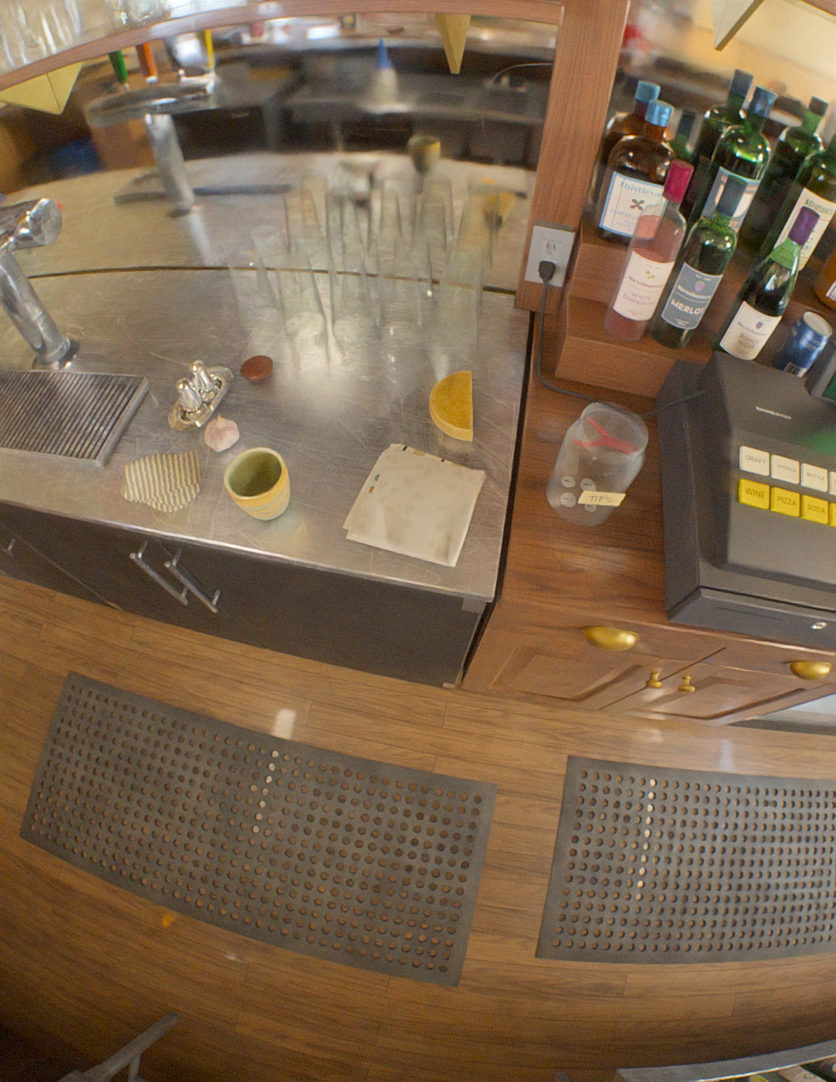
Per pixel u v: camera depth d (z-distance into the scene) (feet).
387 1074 3.310
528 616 2.627
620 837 4.303
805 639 2.027
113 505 2.442
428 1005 3.650
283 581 2.869
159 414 2.714
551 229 2.447
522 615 2.631
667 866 4.149
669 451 2.434
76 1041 3.159
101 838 4.193
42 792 4.340
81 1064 3.031
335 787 4.540
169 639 5.195
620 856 4.253
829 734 4.499
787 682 2.871
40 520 2.903
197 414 2.678
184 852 4.197
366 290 3.187
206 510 2.425
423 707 4.931
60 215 2.049
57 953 3.606
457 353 2.905
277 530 2.377
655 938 3.853
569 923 3.954
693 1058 3.215
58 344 2.871
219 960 3.773
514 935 3.951
